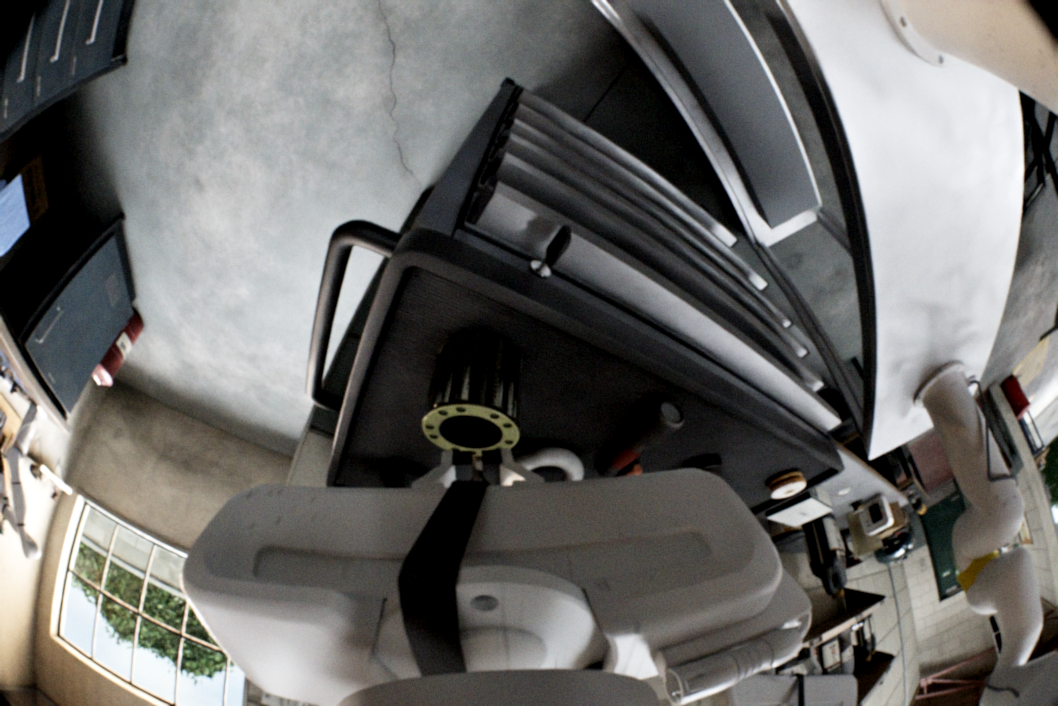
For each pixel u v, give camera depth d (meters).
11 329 0.396
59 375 0.758
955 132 0.141
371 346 0.276
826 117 0.201
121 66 0.449
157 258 1.199
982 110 0.106
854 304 1.414
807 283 1.358
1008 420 1.589
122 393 1.966
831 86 0.162
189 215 1.073
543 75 0.852
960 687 1.586
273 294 1.445
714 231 0.798
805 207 0.865
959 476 0.327
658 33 0.589
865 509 0.947
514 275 0.249
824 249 1.218
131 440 1.880
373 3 0.637
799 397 0.423
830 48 0.139
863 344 0.424
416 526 0.115
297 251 1.286
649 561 0.105
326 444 0.576
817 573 0.889
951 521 3.714
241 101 0.784
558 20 0.720
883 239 0.251
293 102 0.837
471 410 0.243
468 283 0.232
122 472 1.718
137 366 1.831
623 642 0.080
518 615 0.082
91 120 0.542
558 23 0.727
